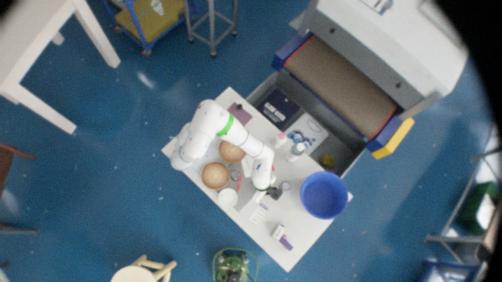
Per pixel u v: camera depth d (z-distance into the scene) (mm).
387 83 1610
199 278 2307
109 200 2436
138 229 2386
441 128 2636
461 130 2640
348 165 1929
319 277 2319
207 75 2708
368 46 1515
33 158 2458
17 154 2460
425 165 2546
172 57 2749
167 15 2582
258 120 1737
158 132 2576
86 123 2589
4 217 2383
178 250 2354
